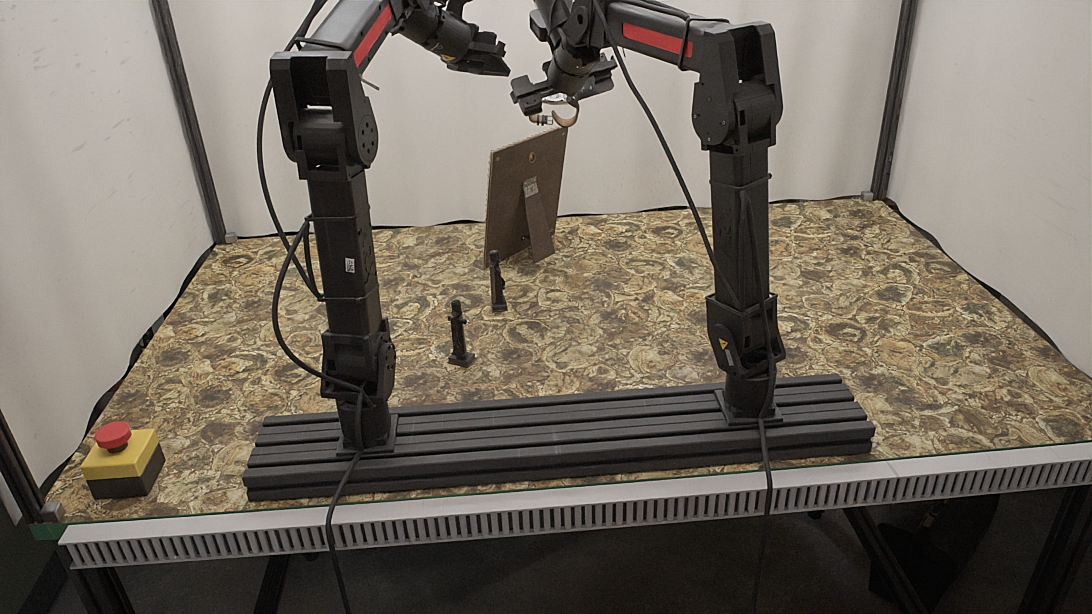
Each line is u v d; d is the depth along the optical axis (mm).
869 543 1734
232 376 1182
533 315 1305
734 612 1845
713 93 823
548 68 1141
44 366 985
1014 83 1213
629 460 958
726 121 819
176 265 1439
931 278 1361
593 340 1230
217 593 1953
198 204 1556
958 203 1395
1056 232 1158
